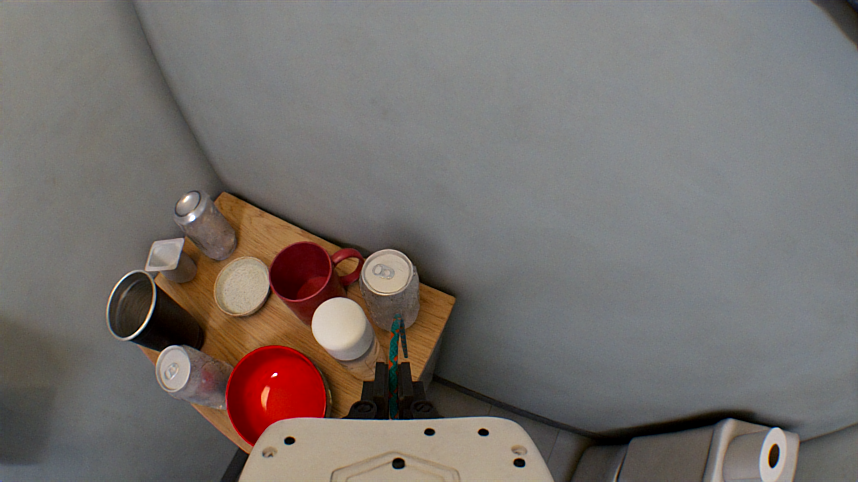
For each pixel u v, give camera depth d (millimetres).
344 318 261
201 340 395
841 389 155
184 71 321
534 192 250
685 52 114
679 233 202
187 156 463
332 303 269
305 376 377
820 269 125
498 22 157
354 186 361
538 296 370
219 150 454
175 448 577
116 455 380
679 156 160
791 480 217
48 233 241
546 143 209
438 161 272
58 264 265
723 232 176
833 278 117
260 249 494
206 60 287
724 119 124
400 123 256
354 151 311
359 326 258
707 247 194
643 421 615
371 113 261
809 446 289
